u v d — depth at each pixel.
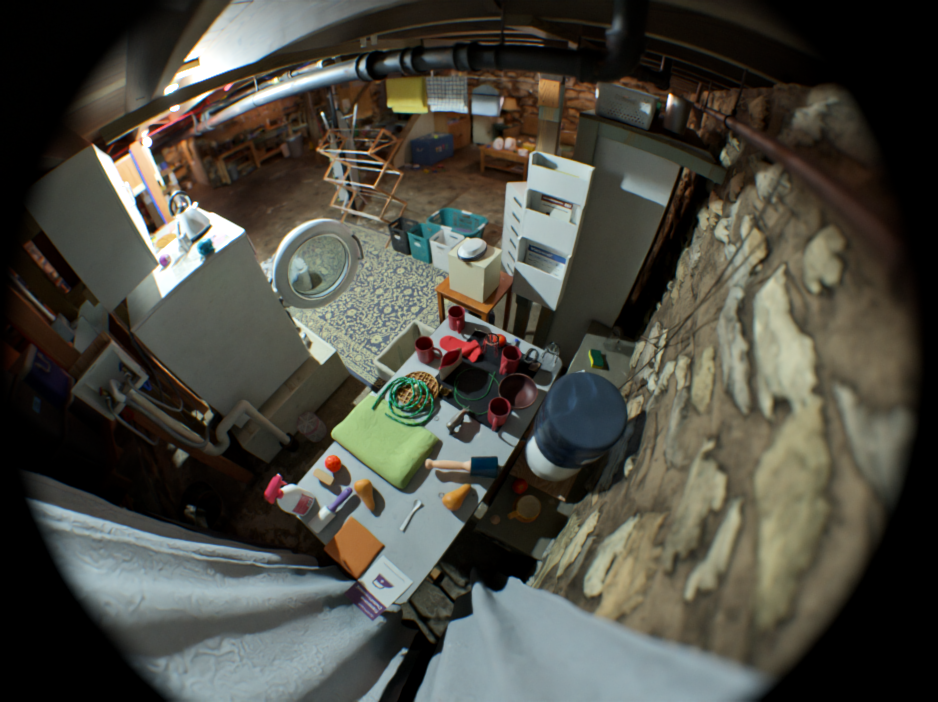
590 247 1.450
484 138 5.427
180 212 1.011
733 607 0.146
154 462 1.530
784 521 0.147
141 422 0.843
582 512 0.947
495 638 0.336
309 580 0.936
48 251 0.525
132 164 1.173
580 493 1.131
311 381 1.831
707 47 0.340
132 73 0.354
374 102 6.348
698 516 0.302
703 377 0.527
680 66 0.776
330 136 2.828
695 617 0.186
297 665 0.372
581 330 1.884
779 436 0.211
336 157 2.886
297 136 5.855
